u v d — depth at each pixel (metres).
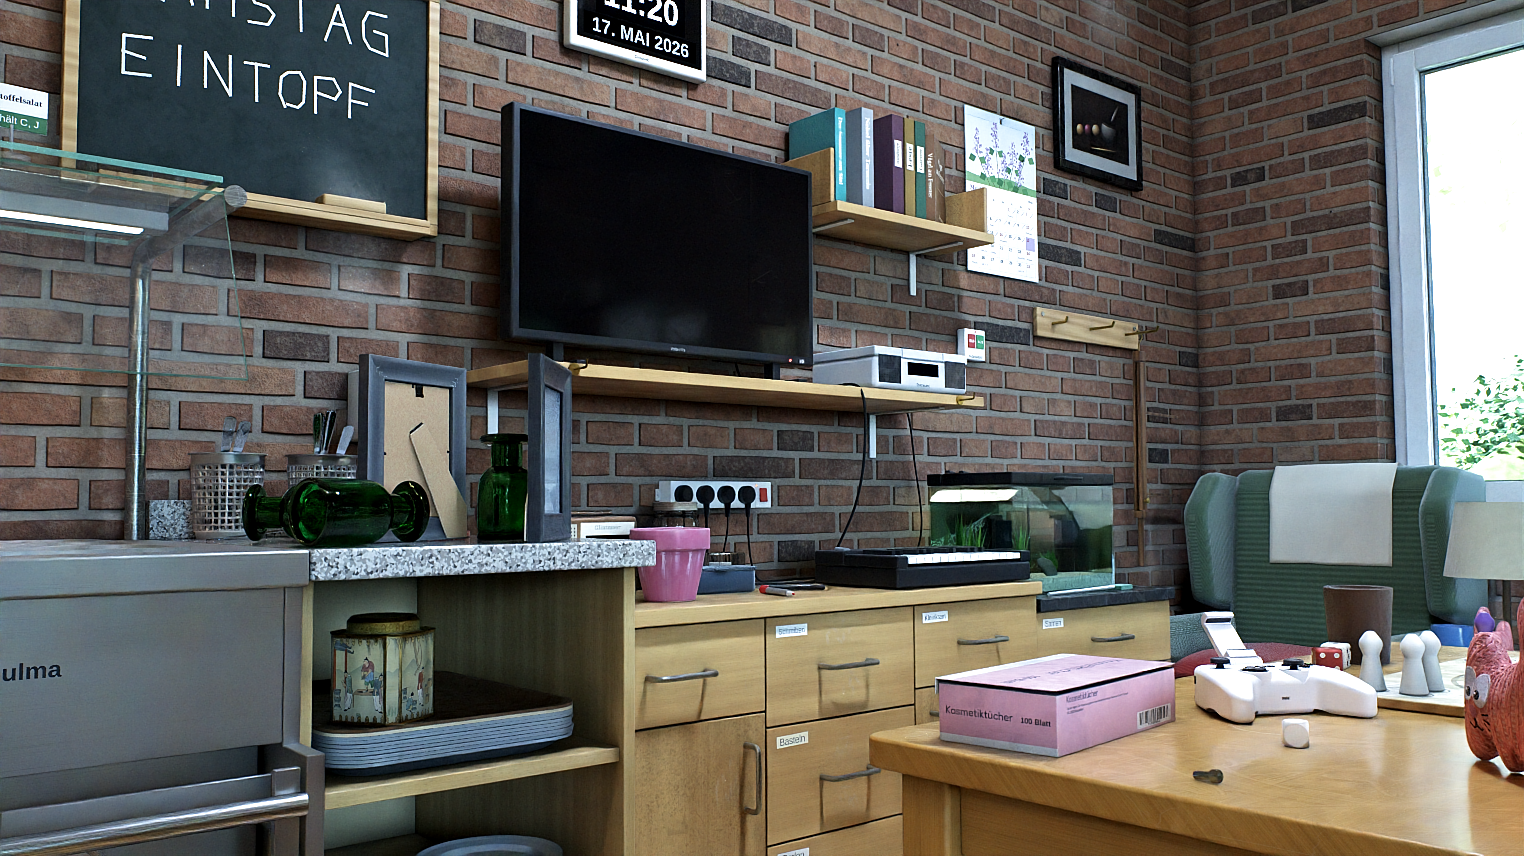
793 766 2.154
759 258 2.482
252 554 1.293
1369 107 3.543
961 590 2.447
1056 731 0.983
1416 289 3.495
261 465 1.857
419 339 2.182
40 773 1.174
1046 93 3.444
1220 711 1.152
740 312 2.443
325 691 1.842
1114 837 0.935
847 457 2.867
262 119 2.004
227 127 1.967
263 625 1.316
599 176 2.238
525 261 2.129
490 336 2.271
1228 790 0.866
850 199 2.721
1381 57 3.622
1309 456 3.626
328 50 2.082
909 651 2.362
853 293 2.906
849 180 2.725
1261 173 3.769
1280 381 3.706
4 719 1.157
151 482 1.880
